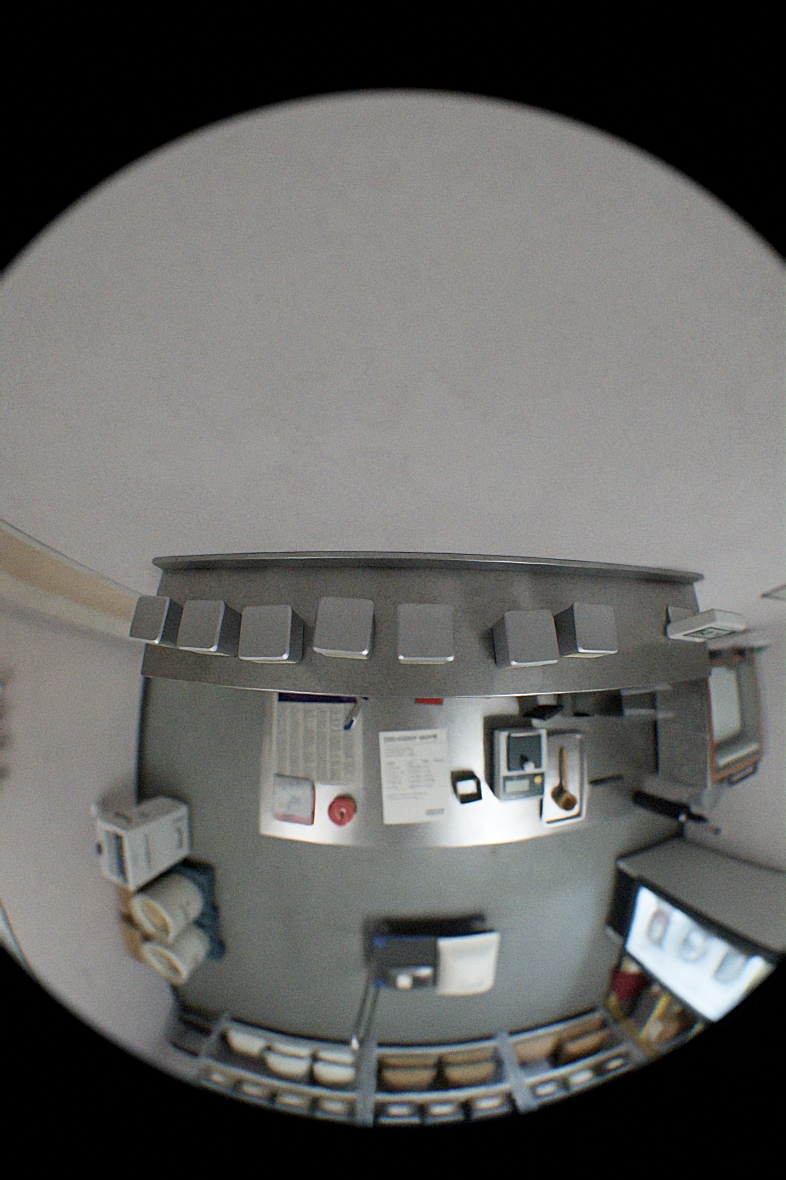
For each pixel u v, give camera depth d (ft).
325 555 1.288
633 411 0.506
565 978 3.293
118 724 4.411
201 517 0.994
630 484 0.754
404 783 2.618
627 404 0.493
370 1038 2.752
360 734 2.766
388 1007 3.223
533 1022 2.764
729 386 0.337
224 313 0.341
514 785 2.367
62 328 0.222
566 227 0.192
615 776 2.579
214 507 0.941
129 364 0.376
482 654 1.256
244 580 1.356
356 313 0.381
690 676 1.208
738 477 0.580
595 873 4.285
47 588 2.970
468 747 2.732
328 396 0.560
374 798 2.572
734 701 2.238
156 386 0.451
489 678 1.224
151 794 4.720
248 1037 2.143
